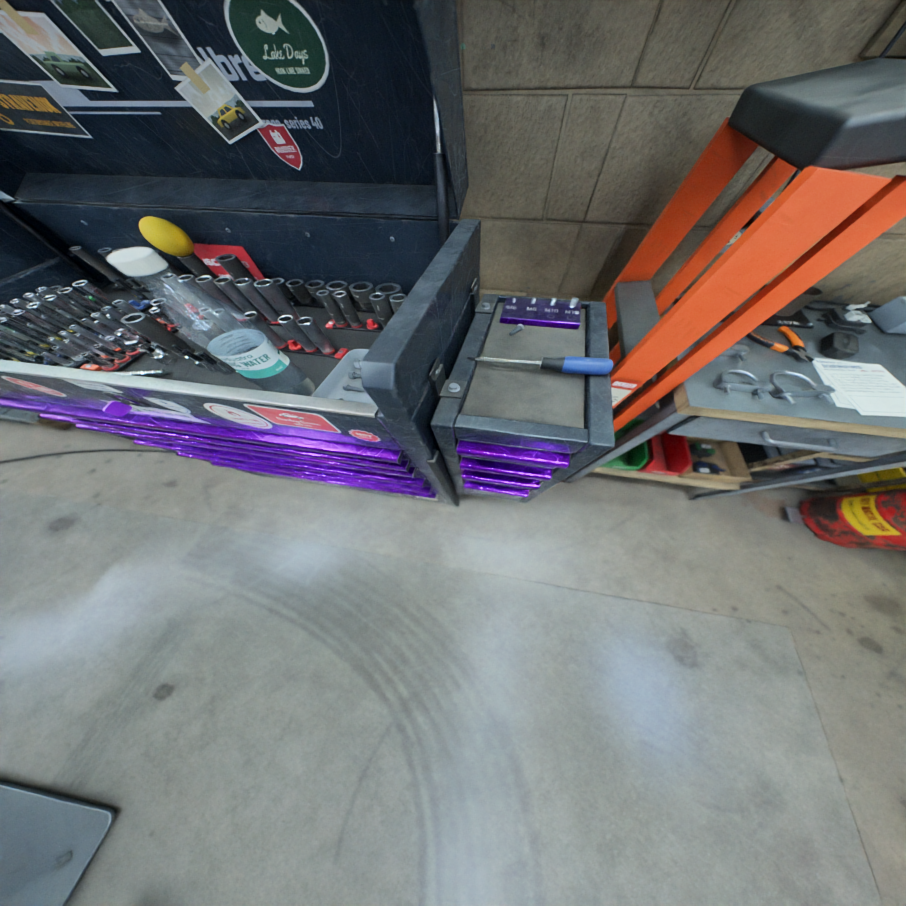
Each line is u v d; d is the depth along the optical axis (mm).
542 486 547
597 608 1005
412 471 503
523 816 738
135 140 386
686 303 365
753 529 1158
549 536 1153
